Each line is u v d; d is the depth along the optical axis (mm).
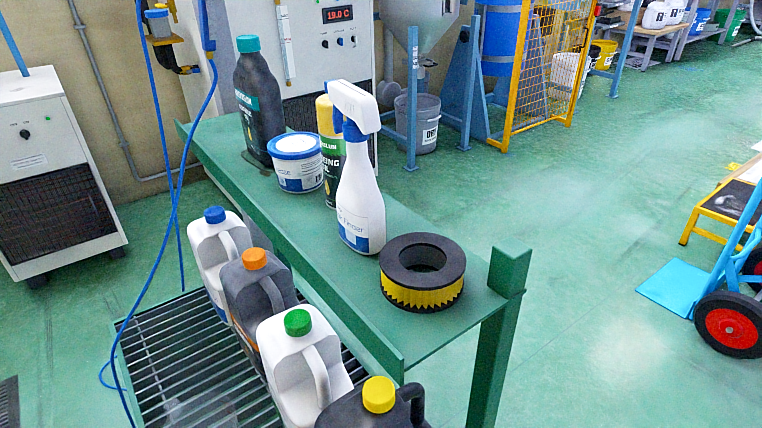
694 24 4892
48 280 2023
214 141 950
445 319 518
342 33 2075
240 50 758
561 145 3107
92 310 1860
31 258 1881
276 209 722
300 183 748
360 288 564
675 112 3579
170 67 1930
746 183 2200
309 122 2211
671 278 1951
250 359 1008
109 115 2320
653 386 1515
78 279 2025
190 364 1051
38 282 1977
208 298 1216
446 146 3127
